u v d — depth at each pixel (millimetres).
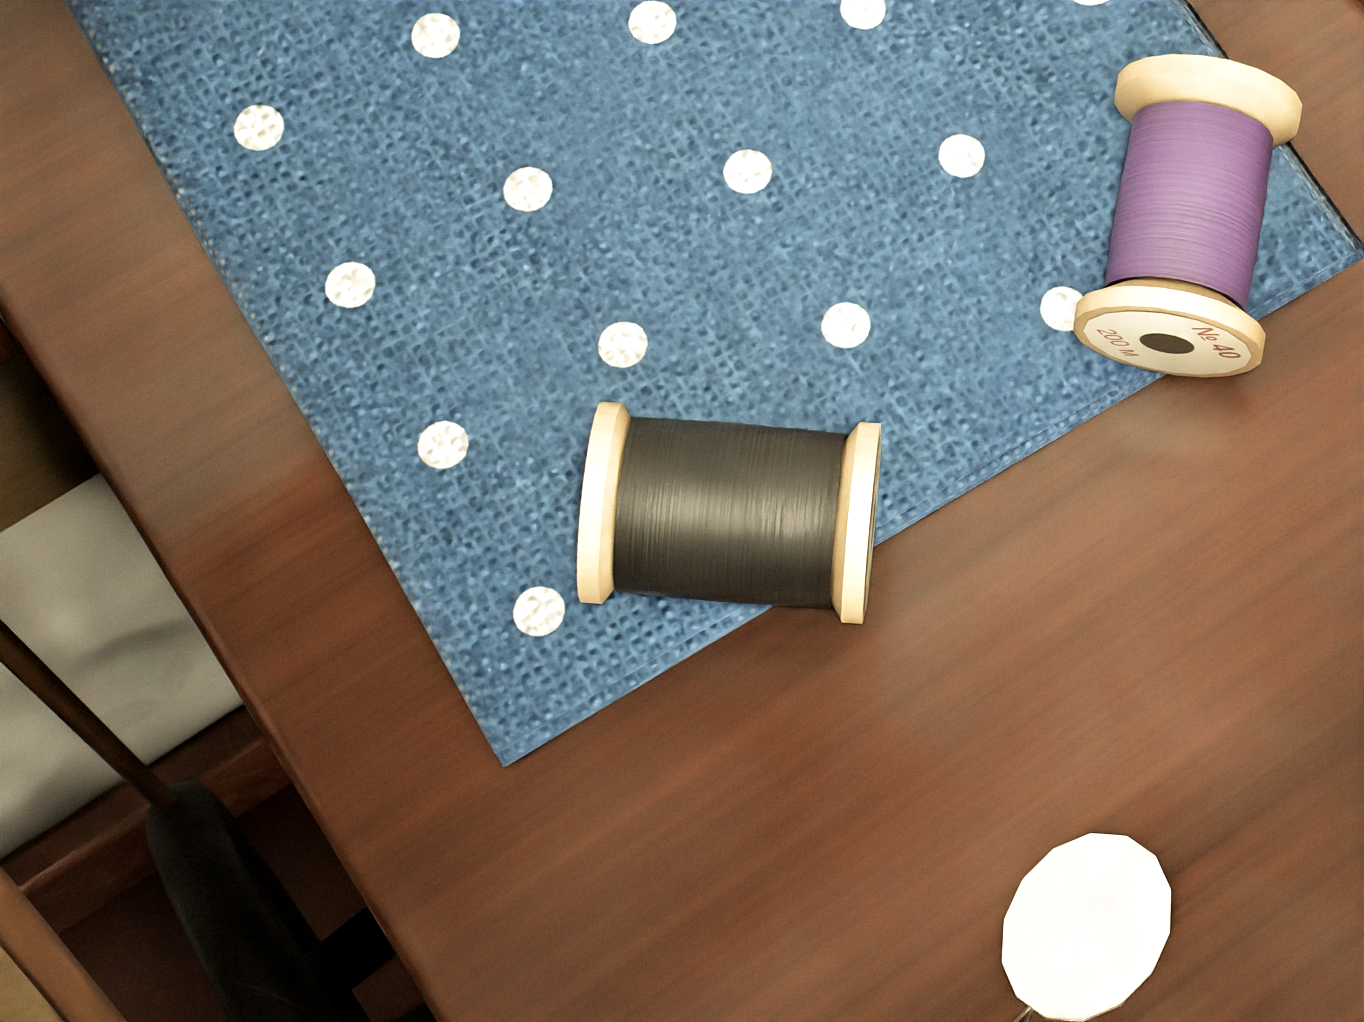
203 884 756
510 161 559
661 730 521
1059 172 558
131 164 560
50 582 1088
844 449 514
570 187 557
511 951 508
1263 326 549
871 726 522
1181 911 510
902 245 553
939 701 523
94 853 1229
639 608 527
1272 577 532
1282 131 543
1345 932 509
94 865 1237
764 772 519
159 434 541
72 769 1205
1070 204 556
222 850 768
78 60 568
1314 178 560
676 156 559
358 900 1274
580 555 505
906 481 536
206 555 533
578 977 506
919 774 519
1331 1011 504
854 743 520
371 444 538
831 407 541
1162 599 530
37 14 571
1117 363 544
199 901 753
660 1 570
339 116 560
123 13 564
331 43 563
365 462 537
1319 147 562
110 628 1138
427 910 510
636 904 510
